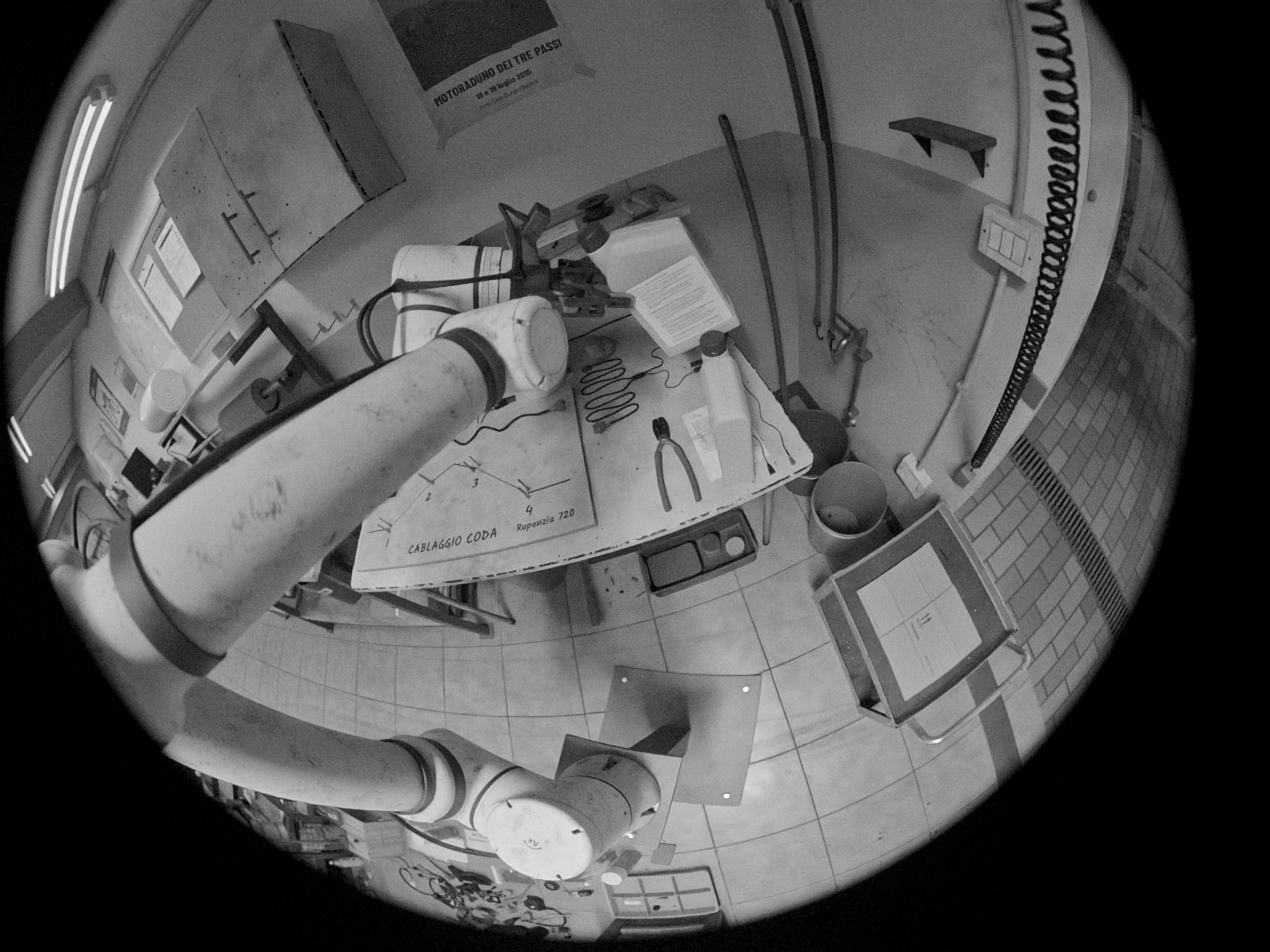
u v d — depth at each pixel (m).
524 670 1.014
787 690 0.676
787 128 0.792
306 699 0.879
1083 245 0.146
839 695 0.578
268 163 0.458
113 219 0.408
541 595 1.272
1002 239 0.289
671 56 0.705
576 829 0.148
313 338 0.975
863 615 0.509
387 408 0.219
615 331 1.091
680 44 0.686
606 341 0.992
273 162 0.462
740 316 1.218
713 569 1.128
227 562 0.088
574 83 0.723
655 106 0.783
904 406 0.744
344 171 0.524
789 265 1.125
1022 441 0.759
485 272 0.451
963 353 0.481
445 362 0.282
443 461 0.913
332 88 0.499
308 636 1.254
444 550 0.685
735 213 0.990
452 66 0.639
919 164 0.431
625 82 0.737
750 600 0.985
